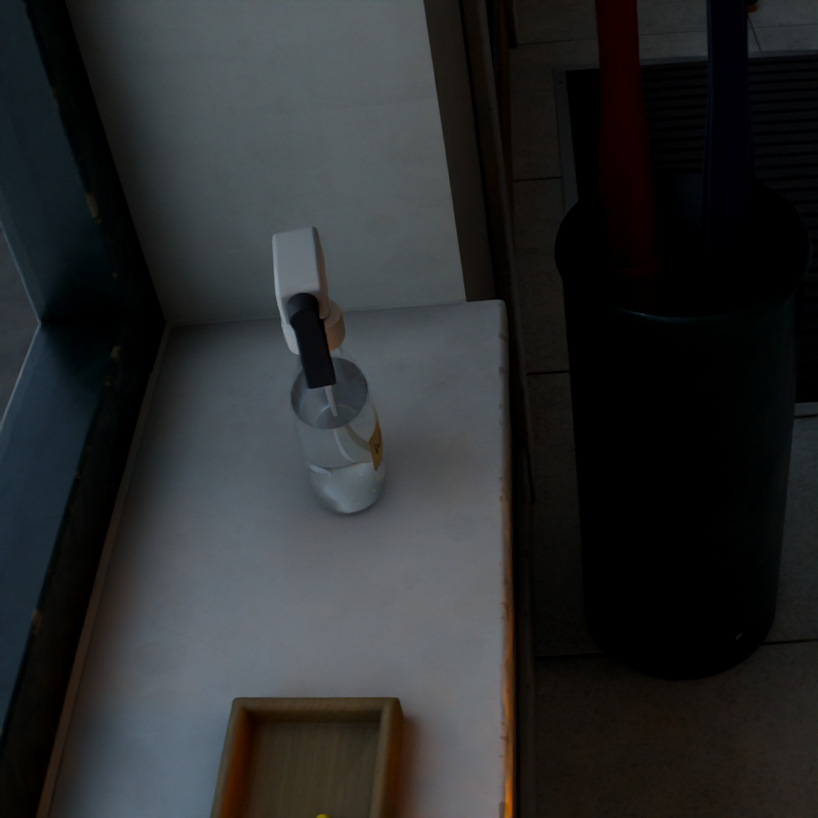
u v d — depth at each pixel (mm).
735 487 1139
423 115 842
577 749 1289
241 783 670
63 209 835
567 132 2096
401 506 805
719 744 1267
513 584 1291
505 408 858
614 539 1225
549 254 1875
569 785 1260
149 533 819
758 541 1209
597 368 1094
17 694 669
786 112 2057
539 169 2036
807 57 2176
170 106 846
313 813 652
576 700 1332
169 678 734
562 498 1536
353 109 842
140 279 916
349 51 813
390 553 779
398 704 679
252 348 936
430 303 945
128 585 789
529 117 2152
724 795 1225
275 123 852
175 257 931
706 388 1054
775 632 1353
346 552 785
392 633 736
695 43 2265
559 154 2059
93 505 800
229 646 745
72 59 803
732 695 1306
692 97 2123
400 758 676
